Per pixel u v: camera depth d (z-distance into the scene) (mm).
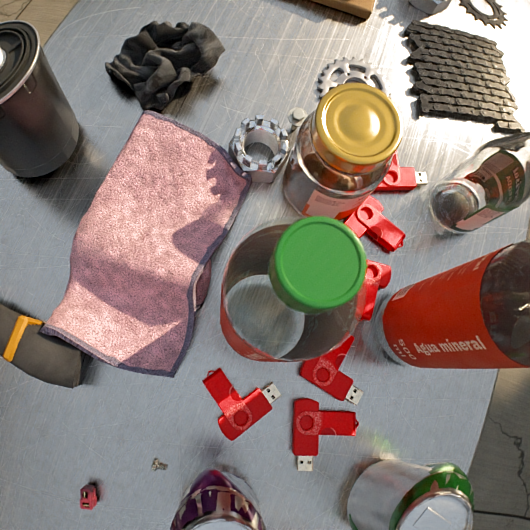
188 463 323
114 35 397
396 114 286
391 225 372
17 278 339
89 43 393
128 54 382
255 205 374
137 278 318
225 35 409
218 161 365
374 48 424
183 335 324
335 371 340
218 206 361
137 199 349
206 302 351
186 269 313
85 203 359
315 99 403
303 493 327
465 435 349
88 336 310
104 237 327
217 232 347
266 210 374
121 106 381
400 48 428
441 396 354
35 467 309
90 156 368
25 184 357
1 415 314
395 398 350
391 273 373
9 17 1332
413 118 410
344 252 145
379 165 285
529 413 1212
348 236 146
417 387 354
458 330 234
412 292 302
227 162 362
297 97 402
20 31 255
